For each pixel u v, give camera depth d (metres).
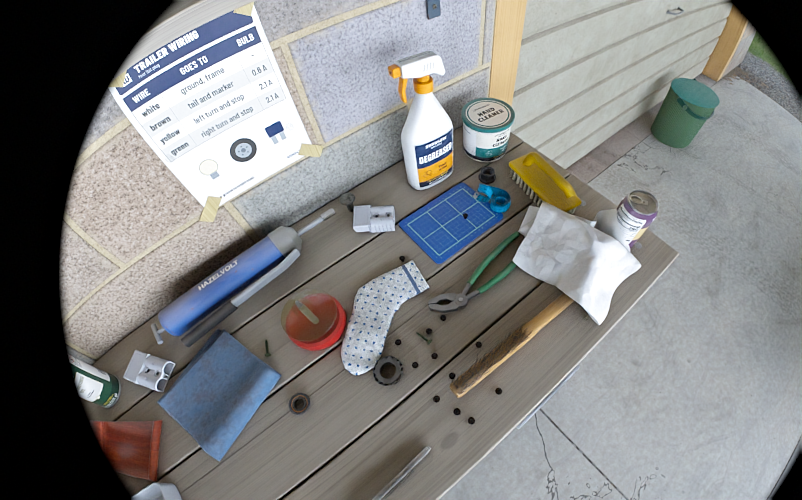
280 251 0.608
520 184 0.730
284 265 0.604
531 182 0.691
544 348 0.563
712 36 2.120
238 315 0.596
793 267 1.639
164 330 0.550
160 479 0.463
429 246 0.661
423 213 0.701
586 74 1.363
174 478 0.458
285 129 0.545
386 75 0.603
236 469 0.471
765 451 1.203
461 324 0.585
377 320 0.580
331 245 0.668
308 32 0.462
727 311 1.522
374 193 0.733
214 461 0.475
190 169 0.478
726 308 1.530
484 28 0.672
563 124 1.546
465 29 0.641
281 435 0.498
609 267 0.593
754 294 1.564
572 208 0.665
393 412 0.516
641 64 1.654
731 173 1.979
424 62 0.515
